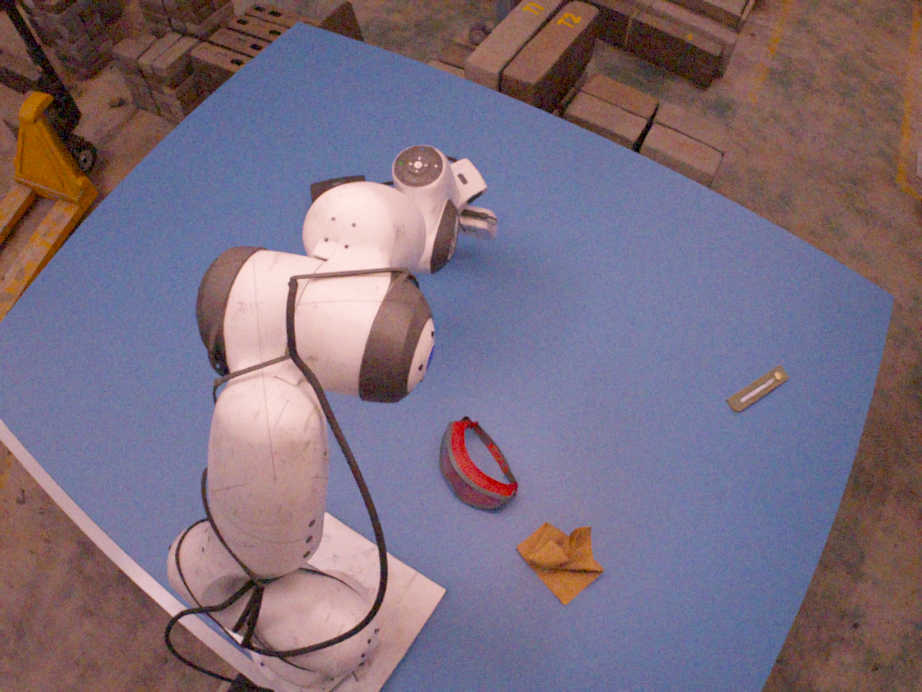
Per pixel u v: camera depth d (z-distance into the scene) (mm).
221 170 1384
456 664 934
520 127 1432
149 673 1641
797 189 2479
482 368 1163
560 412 1125
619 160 1389
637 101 1691
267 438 475
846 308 1222
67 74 2911
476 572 1002
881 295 1238
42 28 2657
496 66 1541
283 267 527
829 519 1024
